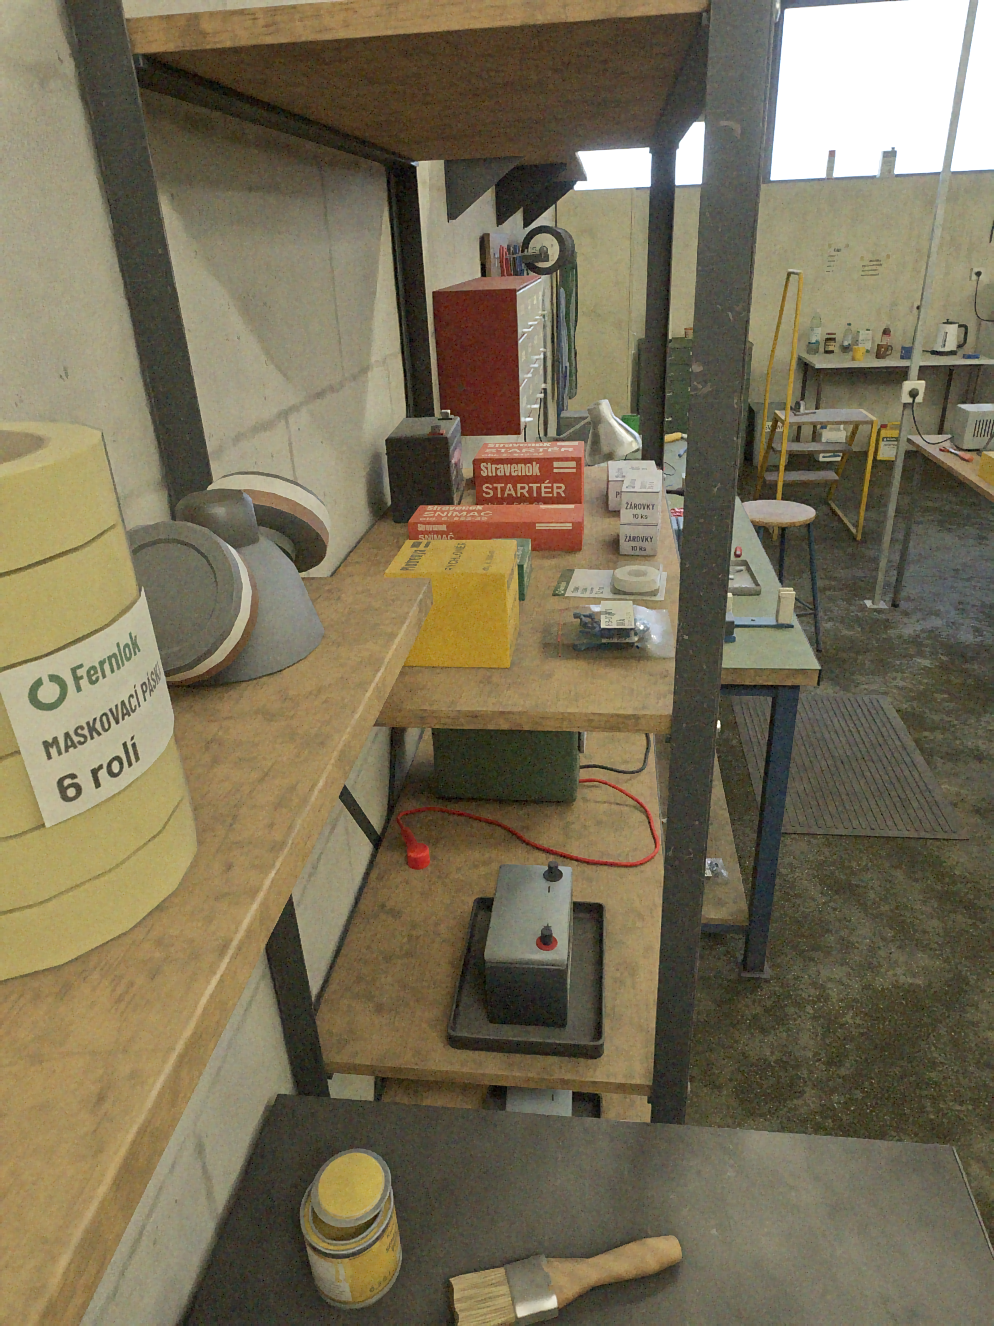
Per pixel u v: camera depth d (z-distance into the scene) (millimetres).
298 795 347
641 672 761
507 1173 788
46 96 511
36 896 256
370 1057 930
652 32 534
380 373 1260
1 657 229
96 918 271
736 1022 1992
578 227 4993
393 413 1339
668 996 821
